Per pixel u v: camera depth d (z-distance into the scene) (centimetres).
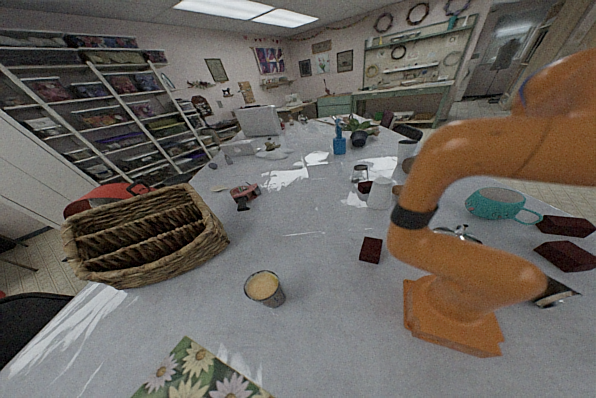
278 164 126.6
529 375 30.3
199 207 58.8
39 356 42.7
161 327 44.6
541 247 46.6
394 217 27.0
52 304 62.0
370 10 317.1
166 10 208.0
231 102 351.0
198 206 59.1
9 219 193.0
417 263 26.9
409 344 35.7
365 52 360.4
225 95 333.0
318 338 38.5
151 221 57.7
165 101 269.0
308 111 513.1
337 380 32.8
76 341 44.5
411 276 47.1
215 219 65.4
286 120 490.1
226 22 270.7
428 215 24.6
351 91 425.2
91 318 49.0
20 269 164.4
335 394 31.4
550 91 22.2
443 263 24.8
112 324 46.8
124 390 35.5
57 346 44.1
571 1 277.7
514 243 51.3
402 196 25.6
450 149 19.7
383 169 99.6
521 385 29.5
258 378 34.4
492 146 17.8
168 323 45.2
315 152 137.5
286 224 71.2
